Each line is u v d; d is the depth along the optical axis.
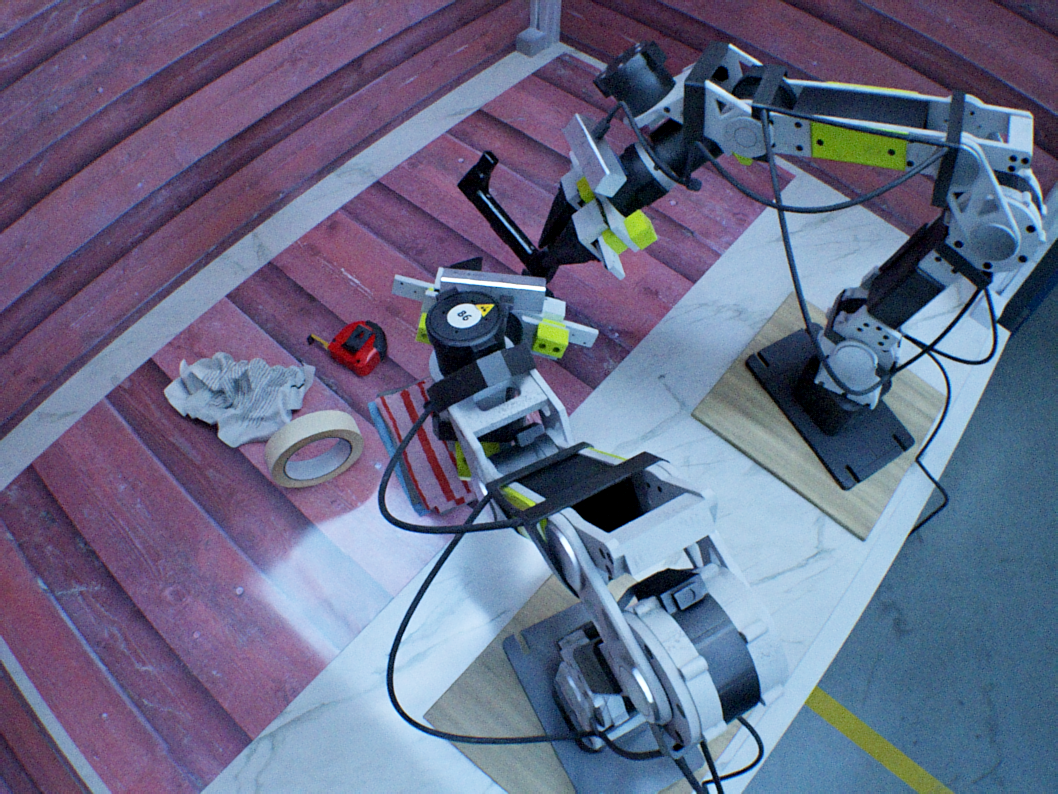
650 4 1.113
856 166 1.063
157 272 0.964
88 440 0.889
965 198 0.571
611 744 0.543
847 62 0.950
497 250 1.043
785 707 0.744
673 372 0.947
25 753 0.614
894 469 0.869
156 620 0.778
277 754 0.714
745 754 0.720
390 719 0.736
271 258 1.039
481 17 1.160
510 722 0.728
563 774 0.702
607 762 0.699
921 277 0.647
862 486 0.858
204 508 0.847
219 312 0.989
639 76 0.656
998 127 0.546
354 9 0.948
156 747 0.708
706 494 0.378
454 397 0.577
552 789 0.694
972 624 1.555
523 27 1.262
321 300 0.998
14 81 0.636
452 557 0.825
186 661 0.757
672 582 0.396
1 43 0.599
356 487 0.864
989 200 0.550
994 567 1.623
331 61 0.979
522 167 1.128
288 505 0.851
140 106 0.785
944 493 0.857
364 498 0.857
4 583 0.790
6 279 0.768
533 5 1.229
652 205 1.091
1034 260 0.897
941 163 0.535
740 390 0.924
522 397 0.586
